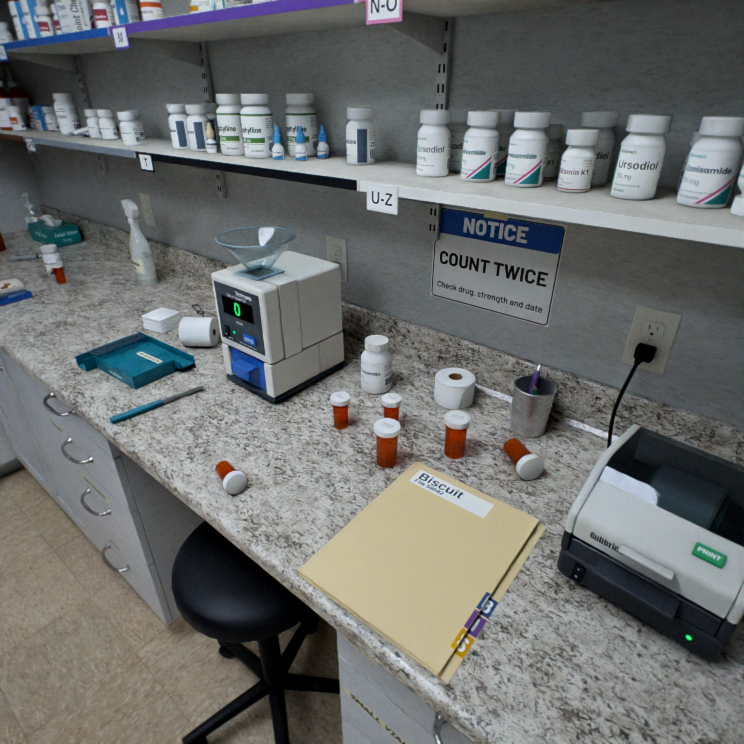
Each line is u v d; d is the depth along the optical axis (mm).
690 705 549
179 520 1395
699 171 618
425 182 817
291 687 1342
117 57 1600
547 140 744
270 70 1208
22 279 1798
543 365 1015
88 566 1819
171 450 941
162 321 1381
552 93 831
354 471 887
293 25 974
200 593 1015
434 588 670
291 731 1348
